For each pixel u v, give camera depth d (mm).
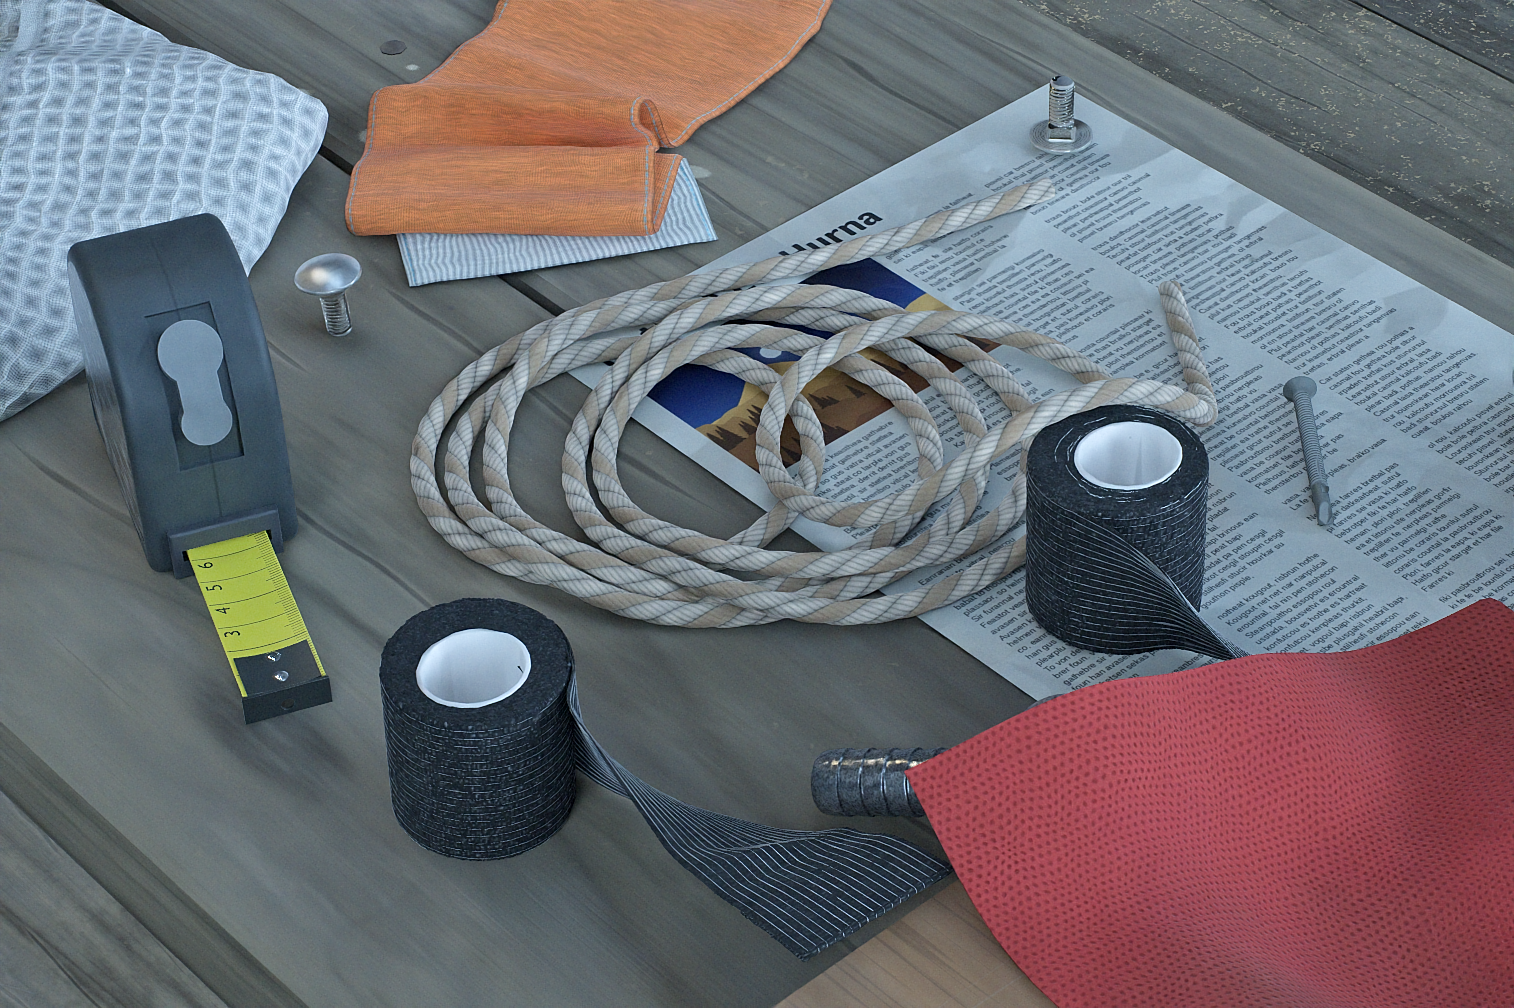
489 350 1087
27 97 1138
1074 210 1130
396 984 890
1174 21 2639
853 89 1189
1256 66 2589
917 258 1113
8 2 1239
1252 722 905
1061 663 969
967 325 1067
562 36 1214
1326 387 1057
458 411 1065
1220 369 1065
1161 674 895
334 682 976
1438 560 996
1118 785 870
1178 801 880
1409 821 905
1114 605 959
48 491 1043
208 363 978
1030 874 856
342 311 1091
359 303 1108
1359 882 887
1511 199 2453
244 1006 925
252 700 960
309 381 1078
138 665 984
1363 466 1028
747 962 892
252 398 987
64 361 1066
